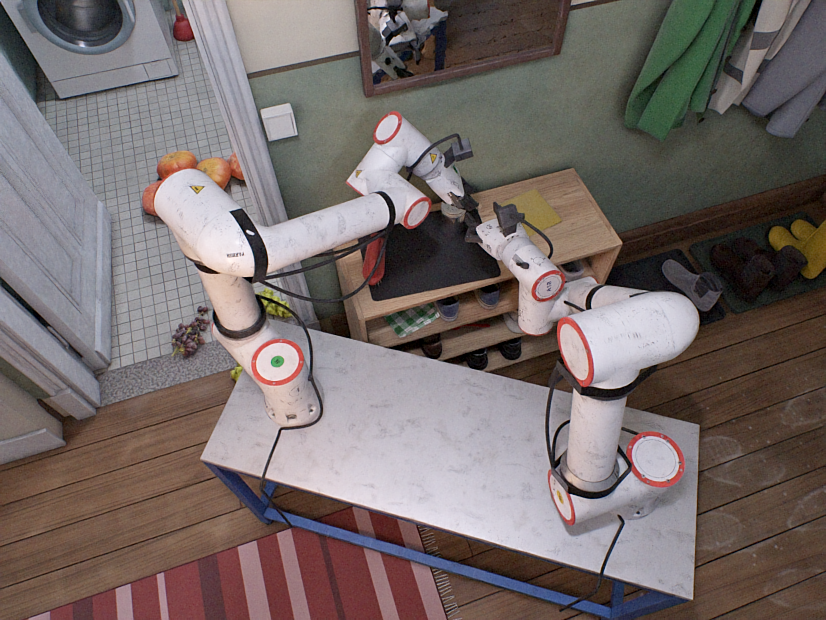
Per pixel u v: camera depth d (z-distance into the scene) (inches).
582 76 66.50
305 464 56.94
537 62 62.78
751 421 87.48
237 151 59.49
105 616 73.99
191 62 130.03
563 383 90.60
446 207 68.67
